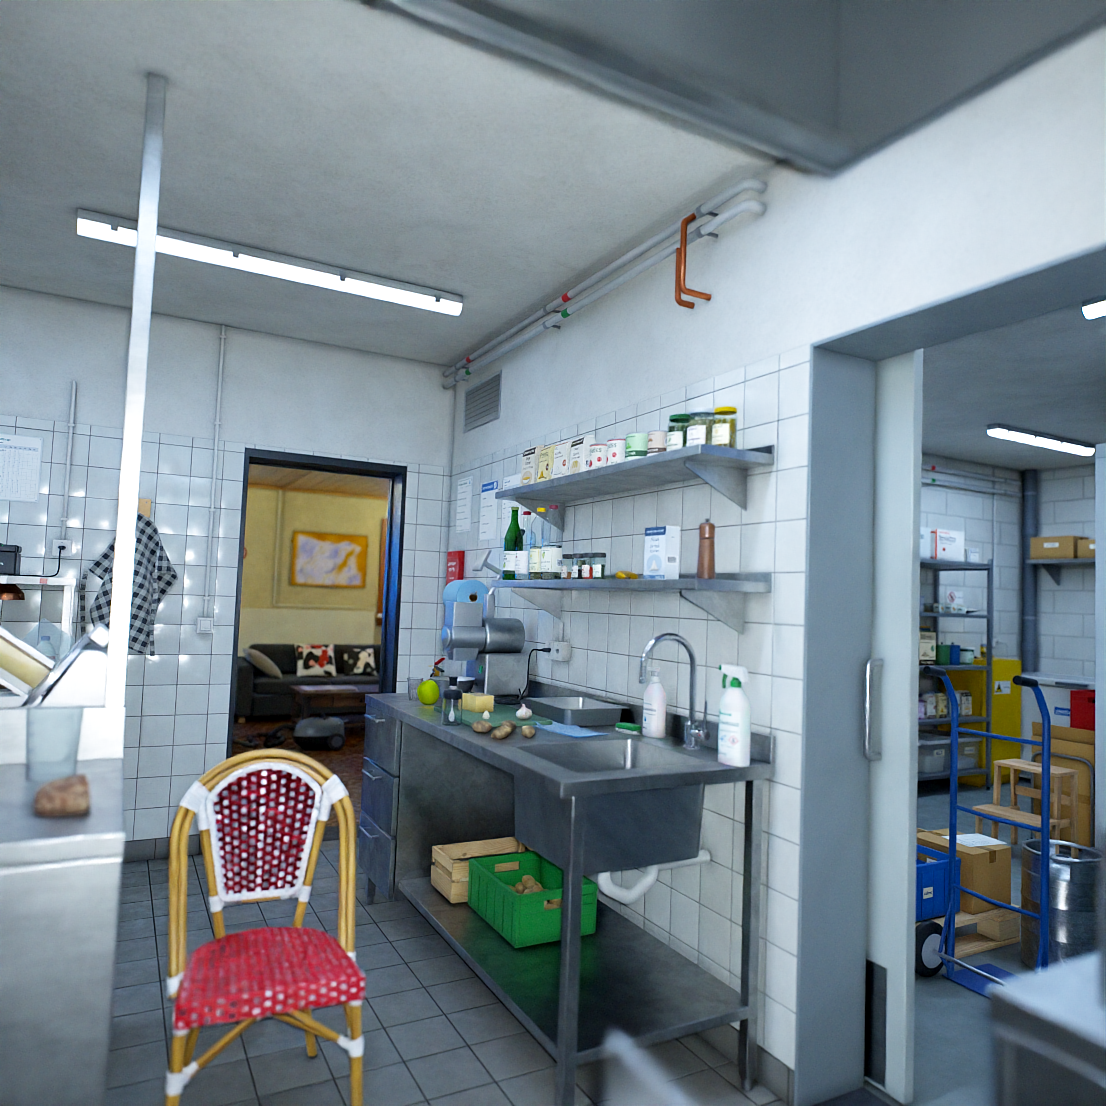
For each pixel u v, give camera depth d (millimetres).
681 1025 2147
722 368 2633
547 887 2989
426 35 1959
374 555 9828
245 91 2207
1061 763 4732
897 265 2049
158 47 2040
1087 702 4873
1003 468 7314
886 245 2083
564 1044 1978
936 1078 2347
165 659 4013
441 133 2372
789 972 2218
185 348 4104
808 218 2333
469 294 3627
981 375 4549
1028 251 1749
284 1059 2317
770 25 1169
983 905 3285
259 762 2262
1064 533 7155
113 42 2028
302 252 3245
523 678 3586
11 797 1650
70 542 3797
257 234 3096
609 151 2433
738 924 2408
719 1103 2190
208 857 2158
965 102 1906
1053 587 7211
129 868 3822
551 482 3032
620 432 3148
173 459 4058
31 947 1376
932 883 3188
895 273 2053
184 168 2627
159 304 3911
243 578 9068
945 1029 2627
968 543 7043
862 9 1197
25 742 1963
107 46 2044
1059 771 4499
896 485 2336
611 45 987
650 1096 607
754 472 2463
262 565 9169
